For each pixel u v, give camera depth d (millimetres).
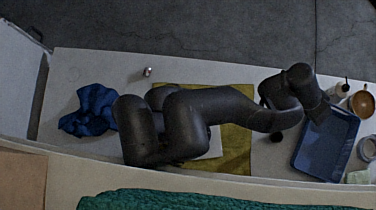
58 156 545
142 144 717
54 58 1432
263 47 2250
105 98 1311
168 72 1365
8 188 416
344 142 1228
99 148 1337
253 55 2247
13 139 908
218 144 1281
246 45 2264
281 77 808
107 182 529
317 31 2233
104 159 870
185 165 1288
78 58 1418
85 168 536
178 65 1366
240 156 1272
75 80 1401
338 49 2194
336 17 2238
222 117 726
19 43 1262
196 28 2321
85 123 1317
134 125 721
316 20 2248
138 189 466
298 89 788
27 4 2524
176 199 383
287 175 1244
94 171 534
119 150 1327
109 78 1386
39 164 512
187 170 845
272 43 2249
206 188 512
